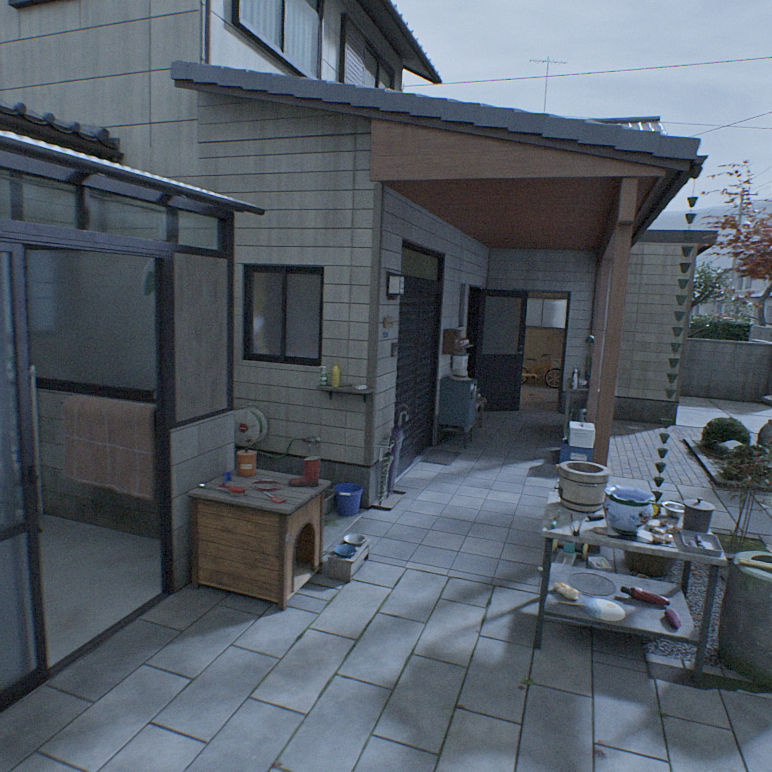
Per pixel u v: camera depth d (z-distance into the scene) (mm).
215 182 4953
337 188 4594
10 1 5326
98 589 3382
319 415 4925
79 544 3956
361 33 7784
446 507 5013
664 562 3799
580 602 3037
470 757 2257
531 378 12867
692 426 8939
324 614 3246
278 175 4748
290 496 3336
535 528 4628
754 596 2725
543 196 4713
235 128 4820
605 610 2968
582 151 3687
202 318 3411
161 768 2129
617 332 3962
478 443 7315
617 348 3976
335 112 4513
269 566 3255
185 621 3104
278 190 4767
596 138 3624
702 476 6271
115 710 2414
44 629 2538
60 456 4305
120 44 5086
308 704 2518
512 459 6638
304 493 3405
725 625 2906
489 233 7490
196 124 4938
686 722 2491
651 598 3045
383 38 8790
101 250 2653
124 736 2274
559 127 3686
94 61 5203
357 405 4795
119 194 2745
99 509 4245
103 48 5151
